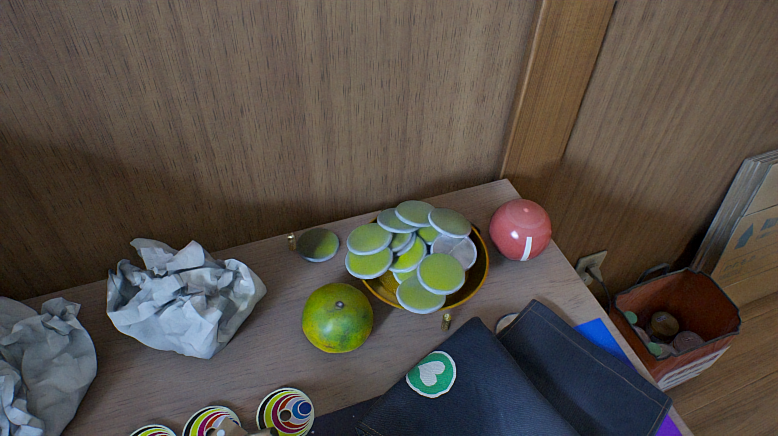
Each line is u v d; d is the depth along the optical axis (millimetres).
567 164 927
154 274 564
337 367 603
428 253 660
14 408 463
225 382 585
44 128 542
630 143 953
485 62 698
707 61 866
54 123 543
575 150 907
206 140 627
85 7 476
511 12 656
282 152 682
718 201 1267
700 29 803
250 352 611
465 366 576
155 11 503
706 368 1331
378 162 757
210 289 569
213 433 540
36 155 560
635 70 817
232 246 770
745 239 1319
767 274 1516
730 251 1327
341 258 708
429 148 774
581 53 726
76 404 540
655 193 1119
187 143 621
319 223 803
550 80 742
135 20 502
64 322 516
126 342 612
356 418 564
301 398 572
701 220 1308
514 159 837
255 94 608
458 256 652
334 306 584
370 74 646
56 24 477
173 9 508
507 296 678
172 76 556
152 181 640
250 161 673
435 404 558
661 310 1477
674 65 842
